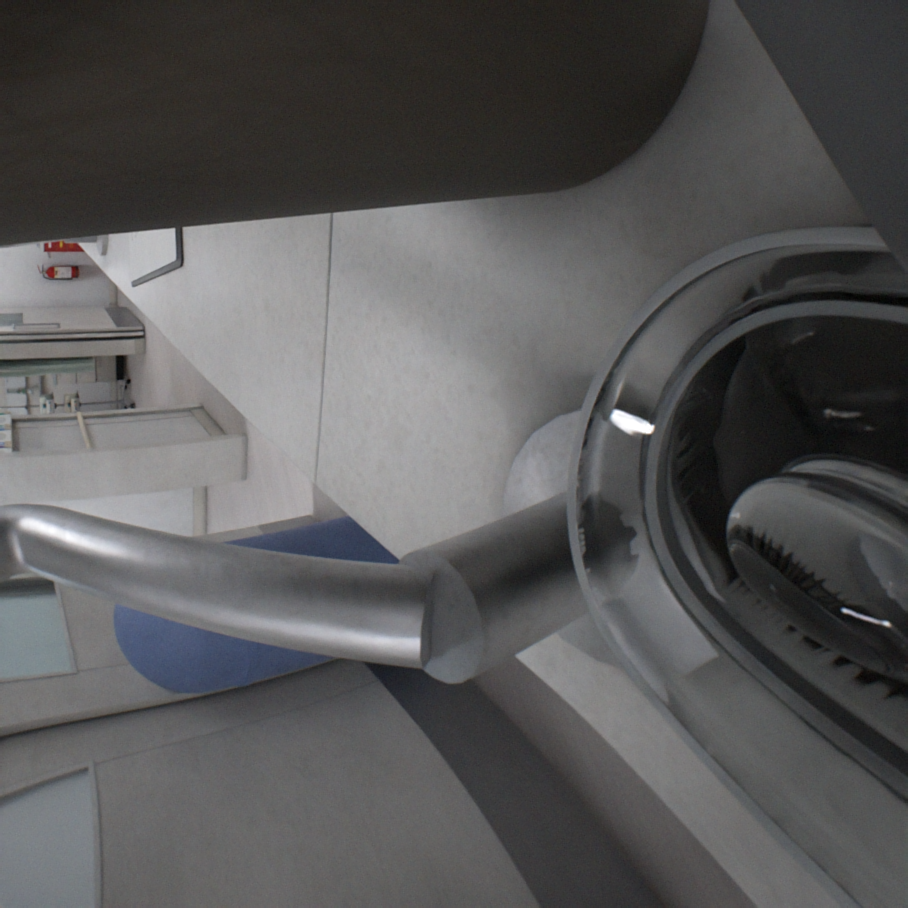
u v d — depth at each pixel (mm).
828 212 117
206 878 947
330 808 1073
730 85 142
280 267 450
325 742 1255
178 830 1020
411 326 300
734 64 140
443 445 271
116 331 5733
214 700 1413
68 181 117
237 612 153
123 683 1408
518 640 125
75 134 104
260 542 1569
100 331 5640
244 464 3282
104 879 941
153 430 3632
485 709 1333
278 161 129
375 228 333
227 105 109
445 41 112
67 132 103
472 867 979
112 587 176
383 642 132
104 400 7383
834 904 121
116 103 101
